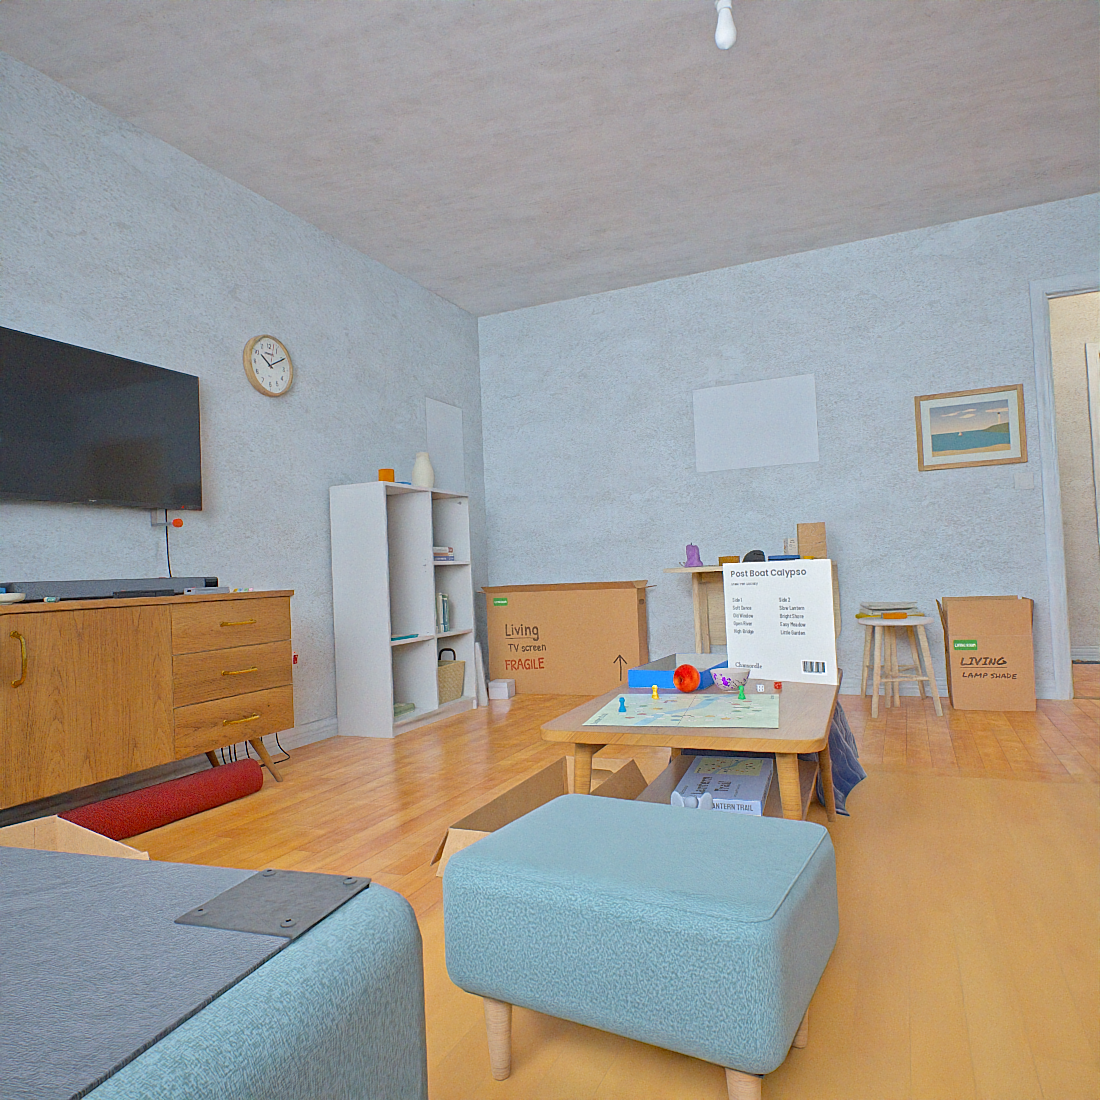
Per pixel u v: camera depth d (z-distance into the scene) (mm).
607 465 4907
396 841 2208
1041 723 3358
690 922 945
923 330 4168
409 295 4569
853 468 4305
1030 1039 1188
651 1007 965
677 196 3701
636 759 3035
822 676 1970
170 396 2908
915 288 4187
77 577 2646
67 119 2701
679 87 2859
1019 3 2498
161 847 2244
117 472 2695
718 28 2053
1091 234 3860
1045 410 3921
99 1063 282
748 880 1005
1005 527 3999
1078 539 5210
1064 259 3906
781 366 4472
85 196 2747
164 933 386
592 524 4944
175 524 2842
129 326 2878
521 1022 1290
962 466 4052
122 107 2834
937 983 1354
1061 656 3880
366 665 3704
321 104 2868
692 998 938
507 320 5215
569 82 2802
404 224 3869
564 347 5039
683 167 3434
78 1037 299
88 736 2197
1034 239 3961
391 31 2502
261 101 2835
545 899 1047
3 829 1309
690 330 4696
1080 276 3862
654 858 1095
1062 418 5256
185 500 2945
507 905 1074
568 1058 1190
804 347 4421
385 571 3665
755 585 2105
